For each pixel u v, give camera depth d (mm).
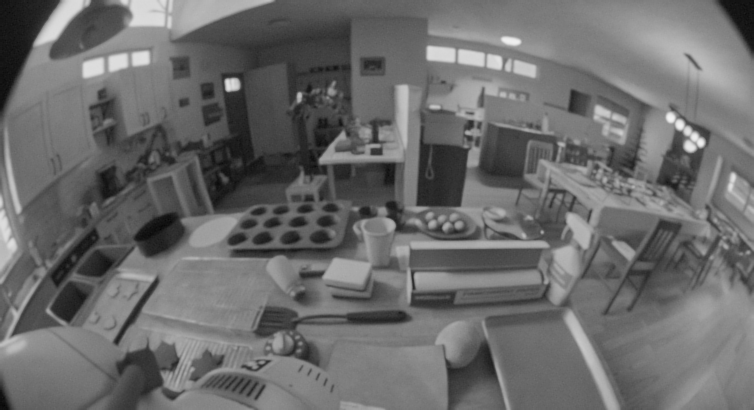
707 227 1523
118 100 1125
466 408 356
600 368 355
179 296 508
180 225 776
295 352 415
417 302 539
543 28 2222
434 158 2128
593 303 1654
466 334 400
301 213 872
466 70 4590
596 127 3663
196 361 367
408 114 1729
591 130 3718
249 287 552
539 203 2459
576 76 4328
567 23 1720
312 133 5417
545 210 2990
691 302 1438
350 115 5219
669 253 2219
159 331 412
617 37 1389
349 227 809
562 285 500
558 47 2899
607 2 817
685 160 3193
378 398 372
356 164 3668
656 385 931
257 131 4726
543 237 2449
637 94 3614
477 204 3028
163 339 397
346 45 4228
